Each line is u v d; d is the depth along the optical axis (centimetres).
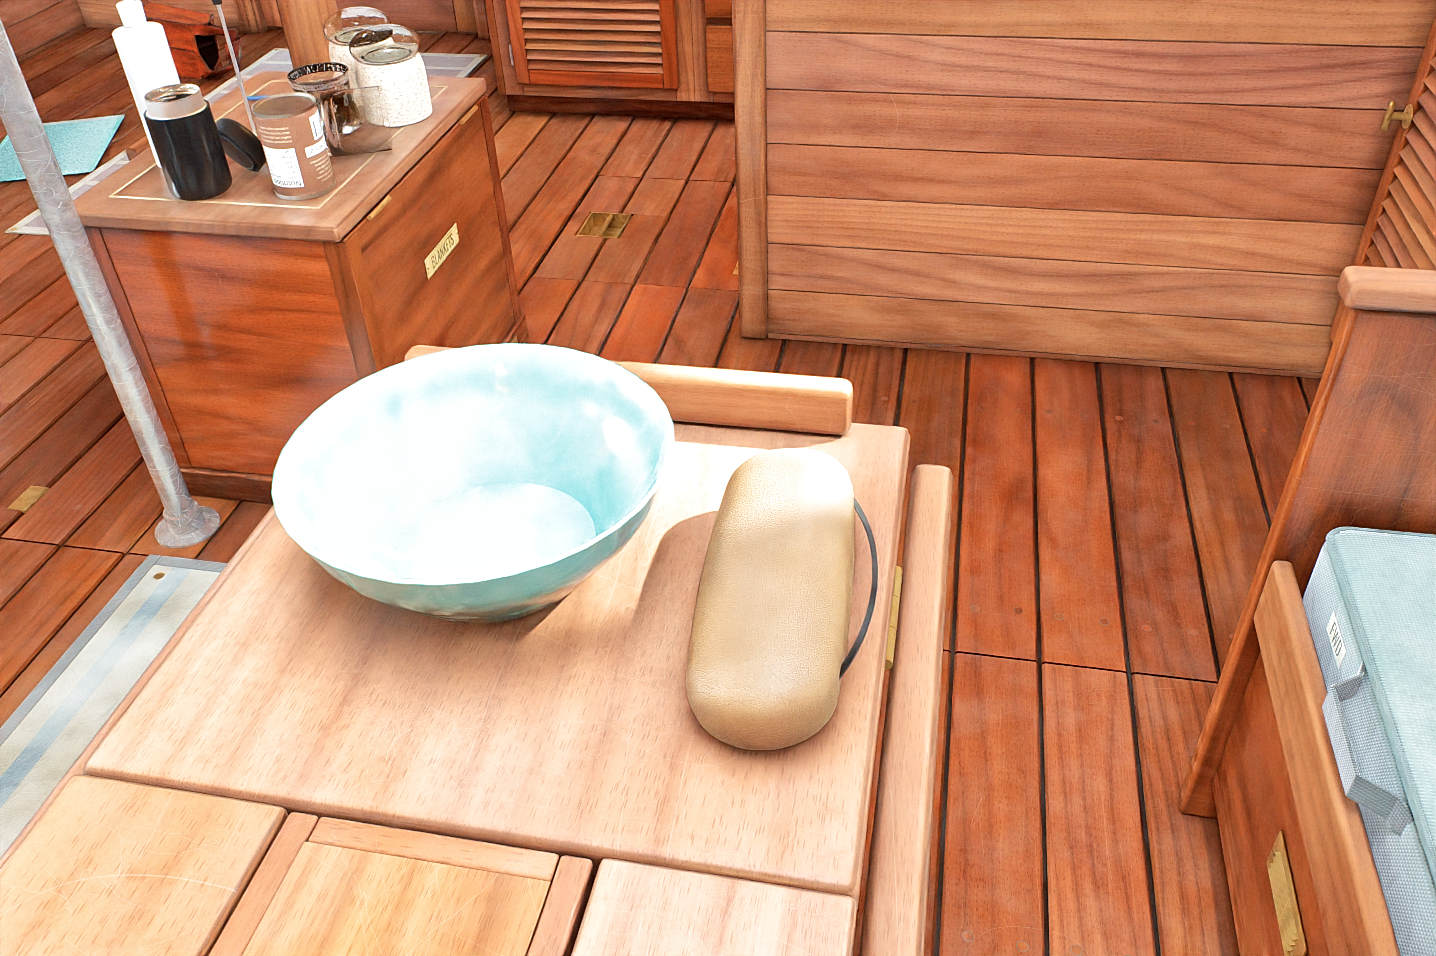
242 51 352.0
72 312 227.9
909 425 187.7
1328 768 86.4
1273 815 103.0
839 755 45.0
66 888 41.7
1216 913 119.0
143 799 44.7
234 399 167.0
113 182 157.9
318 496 52.6
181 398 169.0
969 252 192.5
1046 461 179.0
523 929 39.8
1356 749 88.6
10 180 280.1
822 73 179.3
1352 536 98.4
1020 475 176.5
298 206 149.4
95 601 162.3
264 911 40.7
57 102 322.8
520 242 244.4
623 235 245.3
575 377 57.5
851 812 43.0
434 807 43.9
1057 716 139.9
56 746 141.6
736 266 232.3
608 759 45.3
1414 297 87.0
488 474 58.5
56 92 329.3
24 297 233.5
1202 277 187.1
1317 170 173.4
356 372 159.3
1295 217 178.3
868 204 190.9
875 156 185.7
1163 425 185.1
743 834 42.4
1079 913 119.6
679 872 41.3
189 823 43.7
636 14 275.9
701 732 46.2
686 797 43.8
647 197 259.5
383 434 56.7
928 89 177.6
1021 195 184.8
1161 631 150.1
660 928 39.6
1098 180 180.9
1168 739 136.5
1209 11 163.2
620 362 62.2
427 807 43.9
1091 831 127.2
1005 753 135.8
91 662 152.5
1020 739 137.4
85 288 147.5
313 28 190.6
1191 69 168.3
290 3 188.1
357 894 41.1
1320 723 89.6
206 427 171.5
